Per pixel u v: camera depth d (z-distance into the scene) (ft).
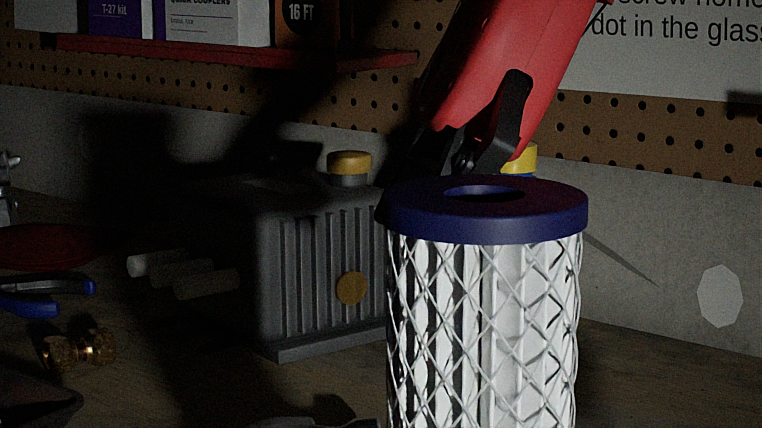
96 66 4.691
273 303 3.143
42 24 4.875
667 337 3.351
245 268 3.146
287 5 3.668
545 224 1.207
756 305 3.186
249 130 4.312
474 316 1.250
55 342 3.061
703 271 3.271
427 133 2.267
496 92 2.004
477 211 1.215
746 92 3.014
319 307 3.205
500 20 1.970
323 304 3.240
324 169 4.111
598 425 2.763
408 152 2.323
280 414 2.836
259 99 4.139
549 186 1.330
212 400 2.919
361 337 3.295
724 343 3.266
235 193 3.296
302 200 3.210
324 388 2.997
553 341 1.274
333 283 3.218
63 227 4.521
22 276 3.951
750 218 3.155
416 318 1.259
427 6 3.614
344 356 3.220
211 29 3.812
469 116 1.989
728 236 3.205
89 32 4.284
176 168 4.606
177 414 2.833
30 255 4.143
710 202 3.222
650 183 3.330
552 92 2.005
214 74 4.263
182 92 4.389
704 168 3.130
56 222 4.678
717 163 3.104
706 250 3.254
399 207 1.239
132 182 4.795
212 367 3.138
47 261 4.060
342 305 3.272
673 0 3.098
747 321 3.210
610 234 3.440
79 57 4.753
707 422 2.769
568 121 3.372
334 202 3.222
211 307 3.321
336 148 4.059
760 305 3.178
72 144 5.015
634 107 3.231
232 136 4.375
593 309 3.521
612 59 3.245
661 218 3.326
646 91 3.197
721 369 3.102
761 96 2.990
